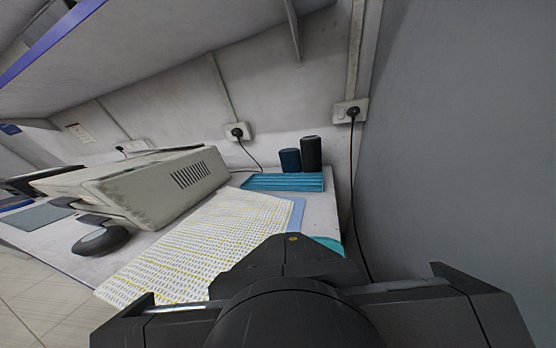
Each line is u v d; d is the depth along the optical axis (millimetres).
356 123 496
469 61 131
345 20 356
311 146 472
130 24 311
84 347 637
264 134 619
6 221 556
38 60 381
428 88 182
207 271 233
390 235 290
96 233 313
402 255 245
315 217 323
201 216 384
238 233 302
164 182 363
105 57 413
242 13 329
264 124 589
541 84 87
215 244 284
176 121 702
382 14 326
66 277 1004
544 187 86
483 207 120
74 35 316
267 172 645
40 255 341
